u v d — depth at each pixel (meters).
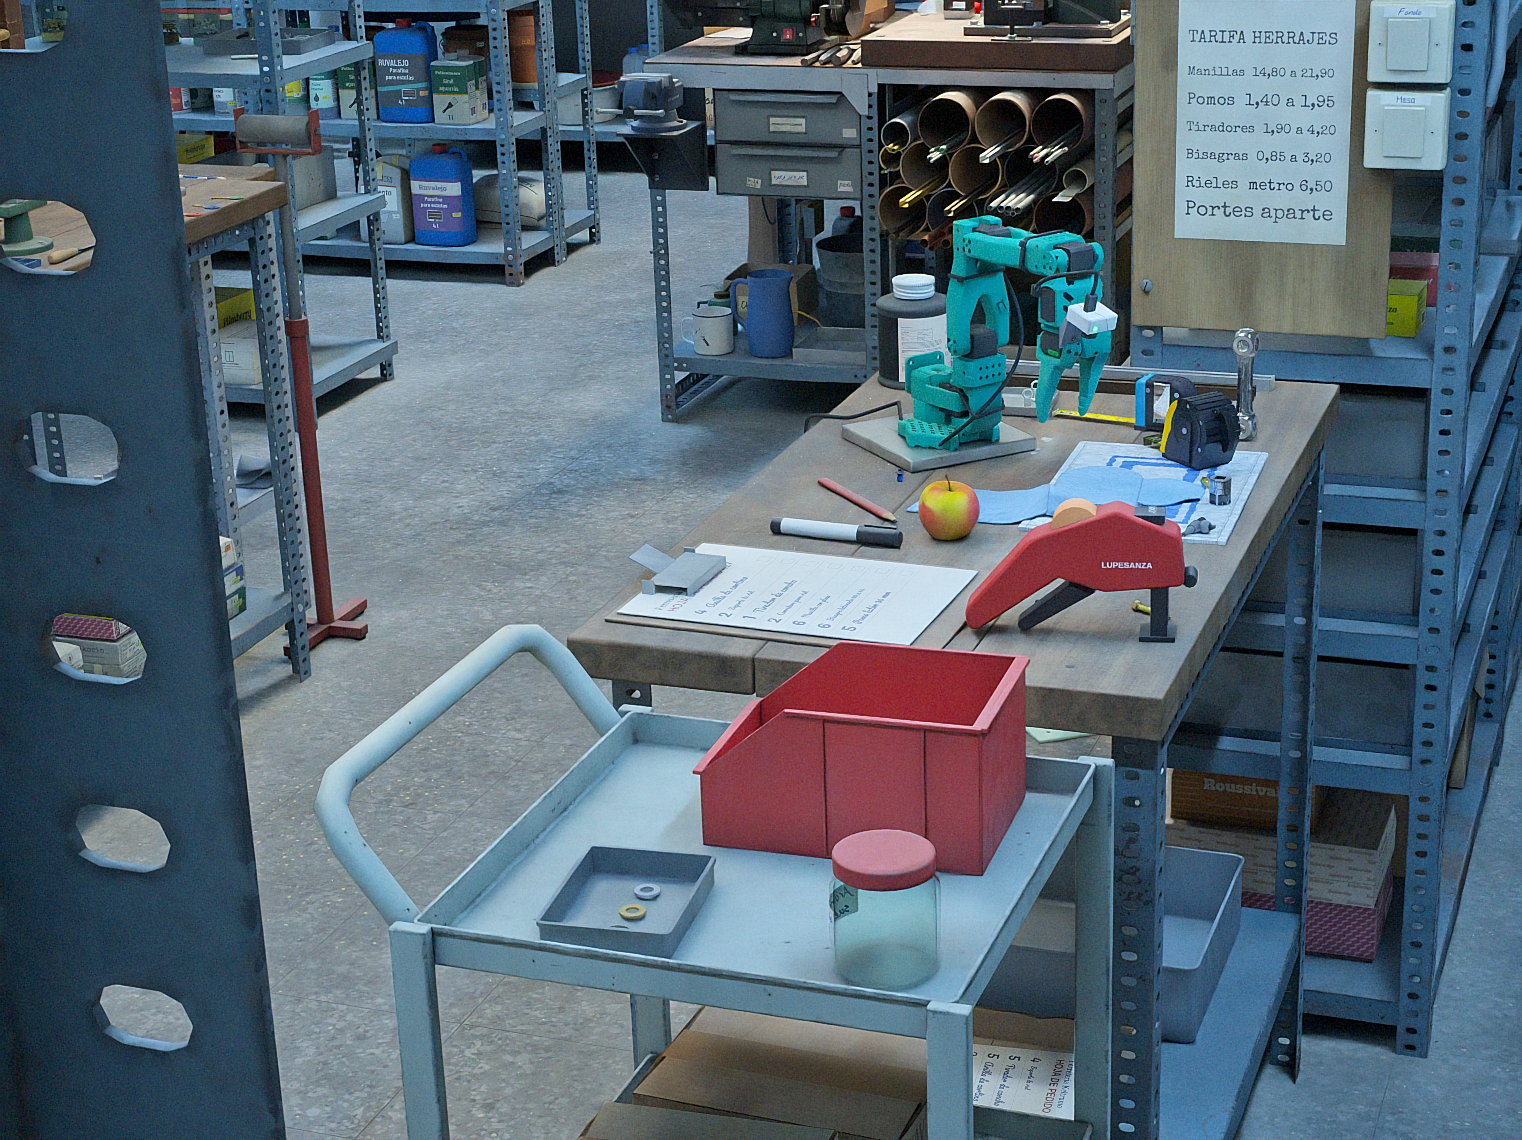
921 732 1.984
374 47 7.468
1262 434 2.871
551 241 7.708
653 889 2.000
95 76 0.284
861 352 5.977
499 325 7.109
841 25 5.845
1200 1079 2.897
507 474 5.830
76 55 0.284
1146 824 2.255
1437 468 3.081
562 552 5.317
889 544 2.554
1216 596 2.400
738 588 2.446
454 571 5.231
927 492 2.558
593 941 1.908
